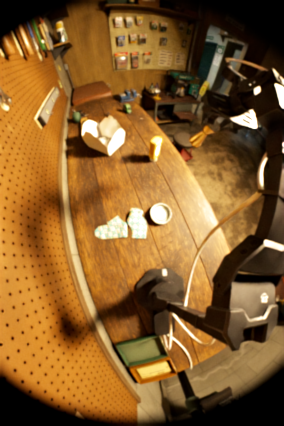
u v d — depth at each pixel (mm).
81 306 302
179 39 749
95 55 874
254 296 73
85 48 724
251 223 1409
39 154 347
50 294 212
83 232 520
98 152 687
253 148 2052
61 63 727
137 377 242
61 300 237
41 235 275
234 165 1796
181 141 1367
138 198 577
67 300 260
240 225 1406
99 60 967
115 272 462
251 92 94
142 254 488
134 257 483
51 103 430
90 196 583
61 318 197
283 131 58
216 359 533
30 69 214
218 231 513
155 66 1230
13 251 162
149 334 357
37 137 338
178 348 318
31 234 235
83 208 561
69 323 210
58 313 199
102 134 741
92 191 592
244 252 87
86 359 162
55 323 170
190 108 1692
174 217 542
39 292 182
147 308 396
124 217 544
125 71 1251
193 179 614
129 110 838
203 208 555
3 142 169
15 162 217
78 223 535
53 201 396
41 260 238
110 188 596
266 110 62
